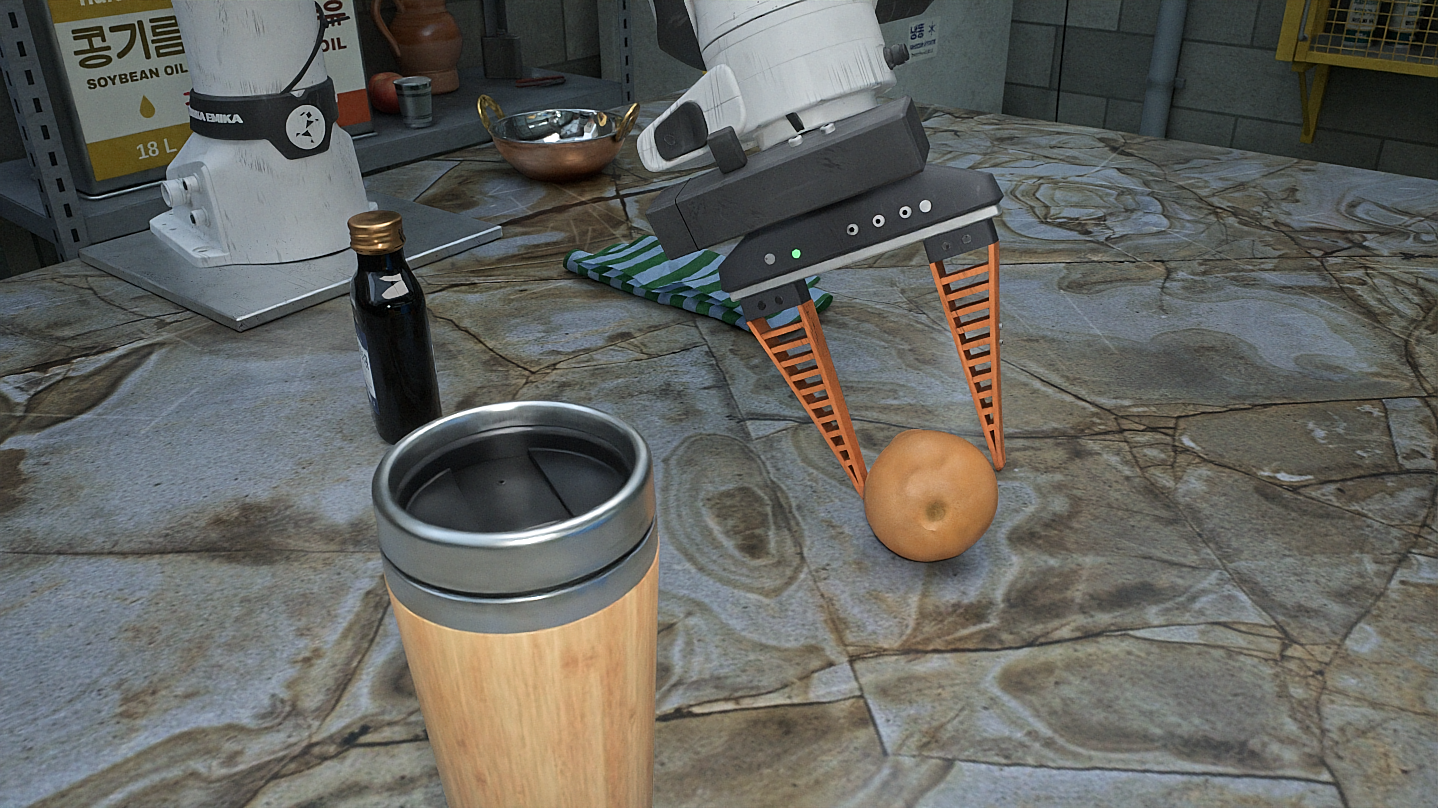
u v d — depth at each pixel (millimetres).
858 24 506
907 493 530
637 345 802
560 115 1259
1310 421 690
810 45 496
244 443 678
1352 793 422
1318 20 2644
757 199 467
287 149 904
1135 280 909
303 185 924
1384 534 578
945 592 539
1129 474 636
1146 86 3251
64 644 508
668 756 445
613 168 1228
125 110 1718
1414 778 428
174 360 788
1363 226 1031
